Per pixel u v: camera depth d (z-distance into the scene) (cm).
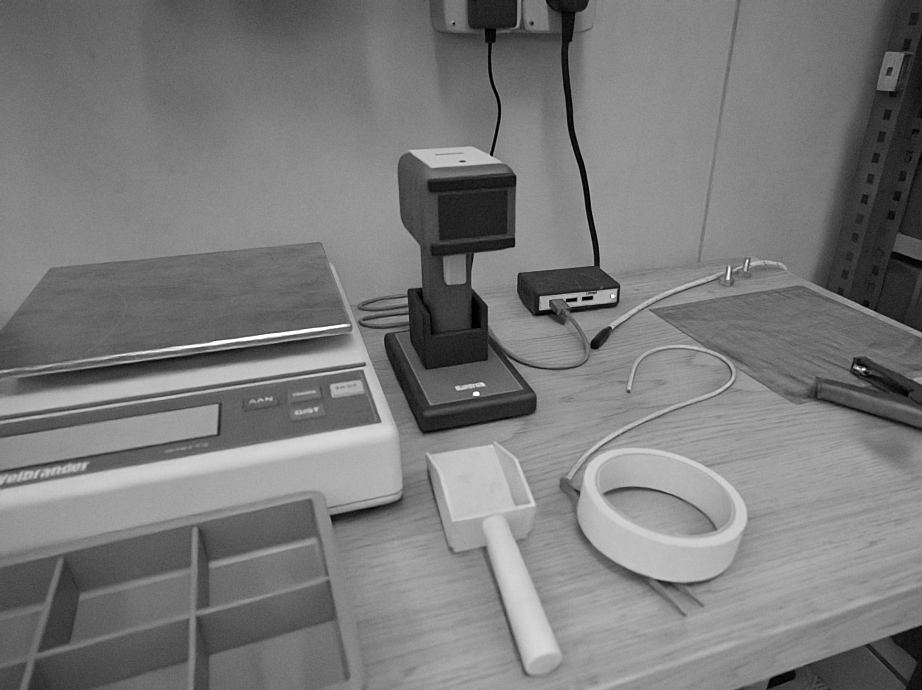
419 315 51.7
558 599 34.3
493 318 67.0
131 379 42.4
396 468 38.6
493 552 34.3
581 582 35.3
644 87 73.6
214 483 35.0
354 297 73.5
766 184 84.8
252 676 29.8
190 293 50.0
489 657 31.1
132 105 58.8
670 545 33.3
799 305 69.7
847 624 34.5
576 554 37.2
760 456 45.6
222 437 36.4
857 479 43.2
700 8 71.6
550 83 70.0
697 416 50.2
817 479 43.2
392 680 30.0
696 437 47.7
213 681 29.6
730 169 82.0
